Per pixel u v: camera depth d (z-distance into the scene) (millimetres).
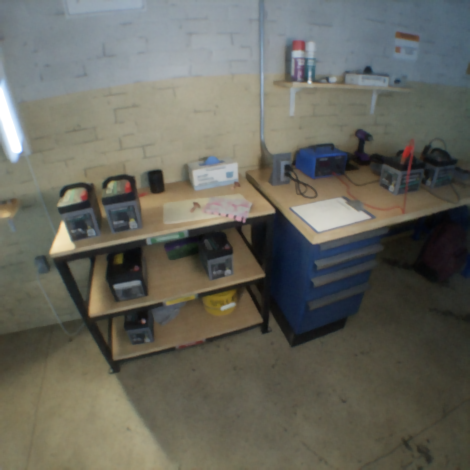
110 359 1394
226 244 1333
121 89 1208
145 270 1381
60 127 1195
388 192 1367
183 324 1604
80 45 1046
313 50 1259
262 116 1481
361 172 1605
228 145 1534
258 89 1419
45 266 1474
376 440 1108
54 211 1387
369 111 1701
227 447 1138
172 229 1121
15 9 889
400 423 1159
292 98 1492
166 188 1465
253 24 1231
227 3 1144
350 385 1368
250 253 1568
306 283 1258
